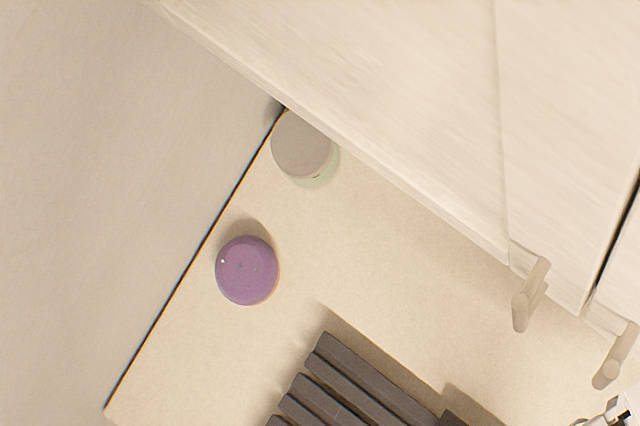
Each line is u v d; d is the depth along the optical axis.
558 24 0.335
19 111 0.899
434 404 1.388
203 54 1.150
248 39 0.764
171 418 1.386
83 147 1.023
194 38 0.864
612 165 0.429
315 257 1.406
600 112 0.382
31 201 0.988
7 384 1.127
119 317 1.302
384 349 1.395
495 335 1.397
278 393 1.389
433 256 1.406
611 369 0.693
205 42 0.845
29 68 0.881
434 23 0.449
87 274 1.166
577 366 1.393
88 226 1.112
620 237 0.530
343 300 1.401
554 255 0.681
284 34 0.668
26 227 1.003
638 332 0.708
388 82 0.599
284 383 1.390
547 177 0.515
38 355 1.158
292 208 1.412
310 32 0.615
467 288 1.402
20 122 0.909
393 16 0.479
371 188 1.415
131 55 1.017
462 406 1.388
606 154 0.421
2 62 0.845
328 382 1.350
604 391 1.390
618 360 0.704
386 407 1.354
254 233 1.409
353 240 1.408
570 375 1.392
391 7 0.469
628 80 0.338
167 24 1.048
